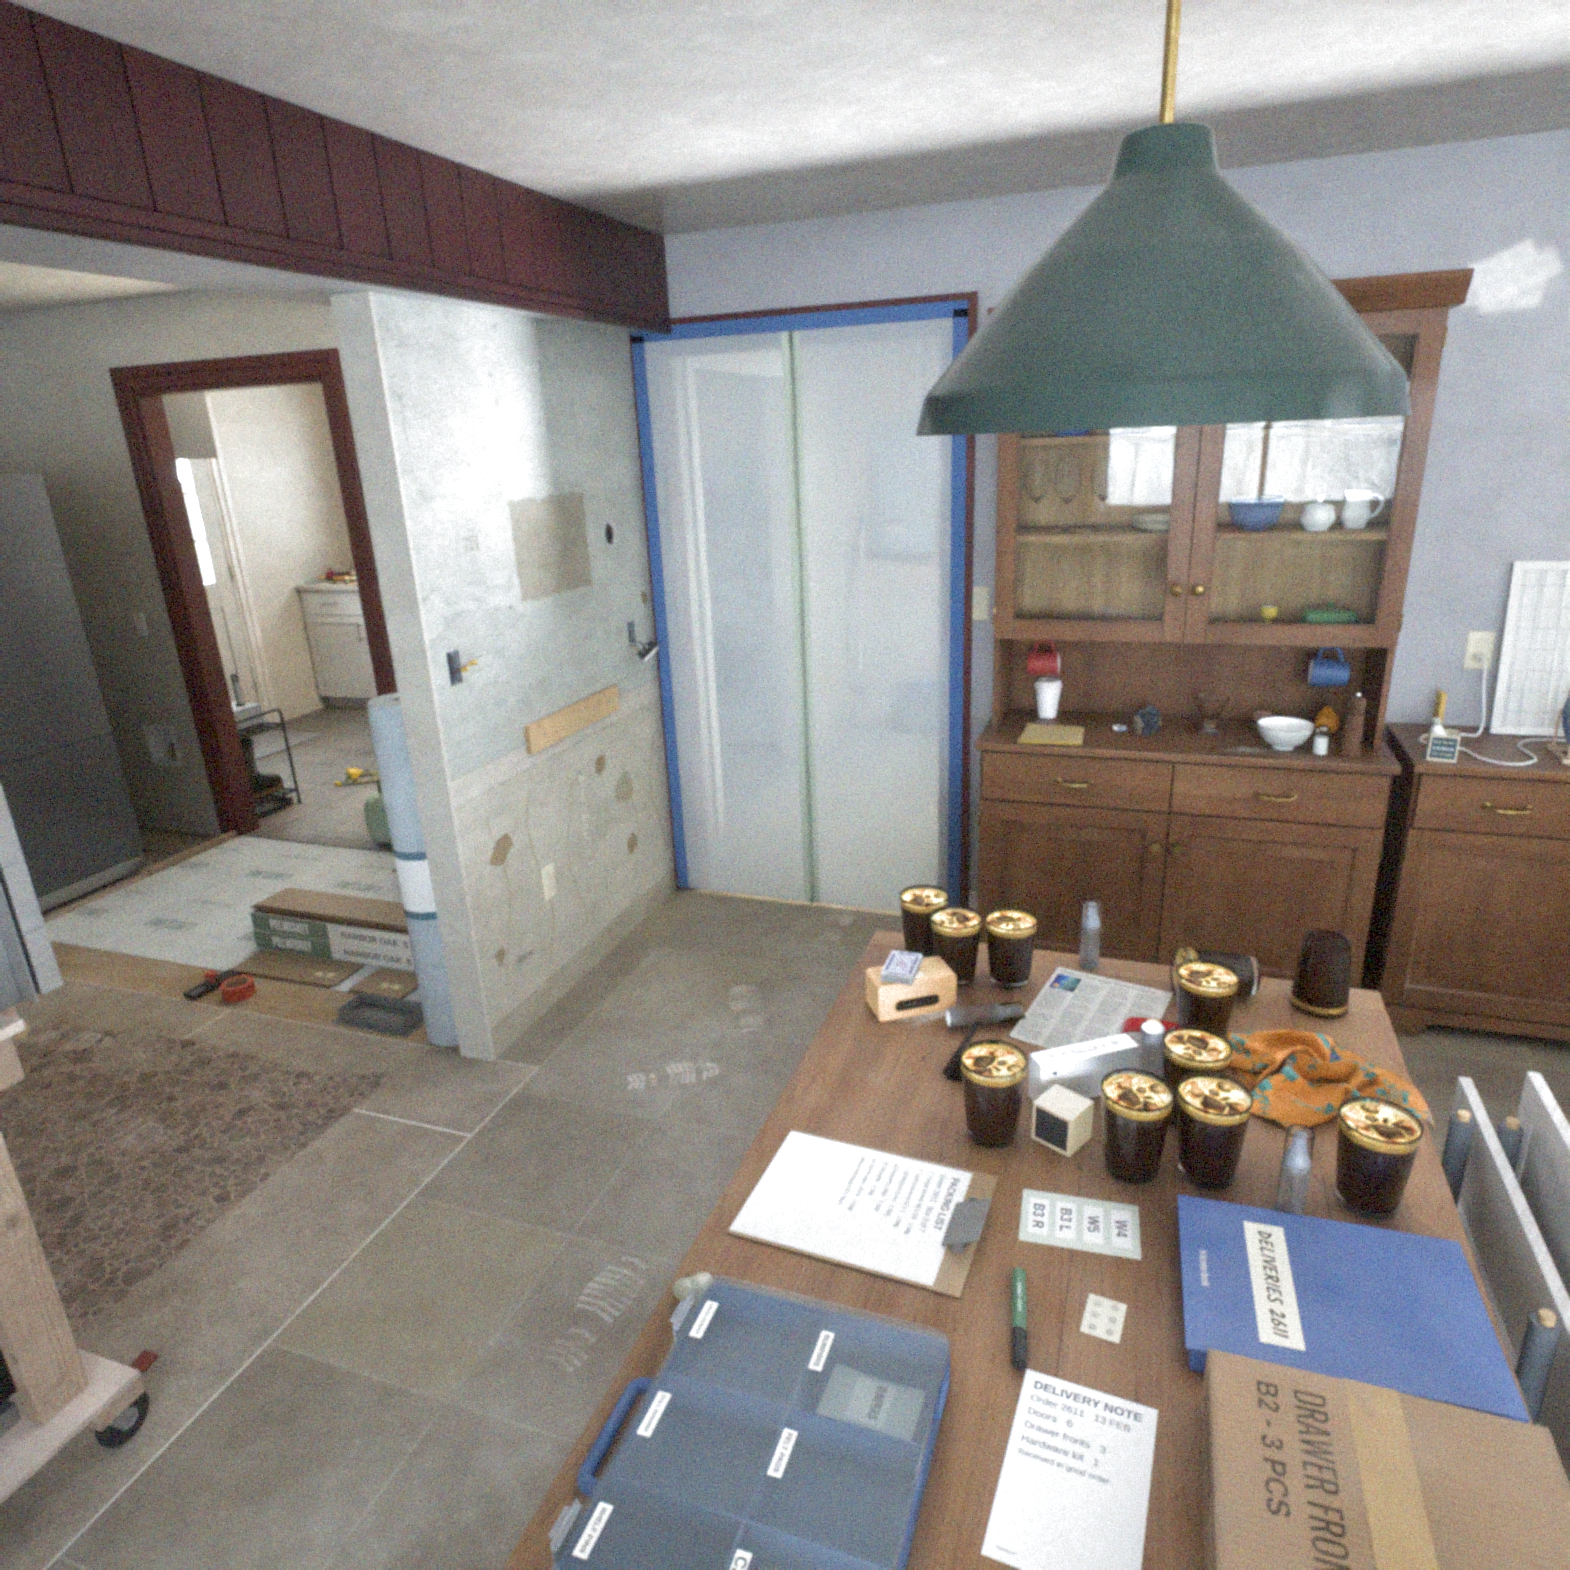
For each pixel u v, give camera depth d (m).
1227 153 2.680
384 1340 2.145
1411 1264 1.224
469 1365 2.077
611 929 3.751
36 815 4.188
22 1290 1.731
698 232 3.386
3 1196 1.690
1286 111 2.331
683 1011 3.333
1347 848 2.927
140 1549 1.753
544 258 2.798
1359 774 2.846
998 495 3.028
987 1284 1.262
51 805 4.243
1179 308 0.686
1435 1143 2.585
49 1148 2.795
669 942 3.796
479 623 2.894
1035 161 2.675
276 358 4.073
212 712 4.852
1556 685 2.931
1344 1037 1.729
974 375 0.760
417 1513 1.792
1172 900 3.141
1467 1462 0.933
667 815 4.122
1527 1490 0.907
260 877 4.546
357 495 4.154
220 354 4.179
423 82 1.910
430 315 2.615
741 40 1.776
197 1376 2.080
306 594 7.253
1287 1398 1.001
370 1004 3.451
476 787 2.936
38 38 1.546
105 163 1.653
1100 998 1.877
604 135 2.286
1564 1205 1.492
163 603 4.731
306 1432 1.950
